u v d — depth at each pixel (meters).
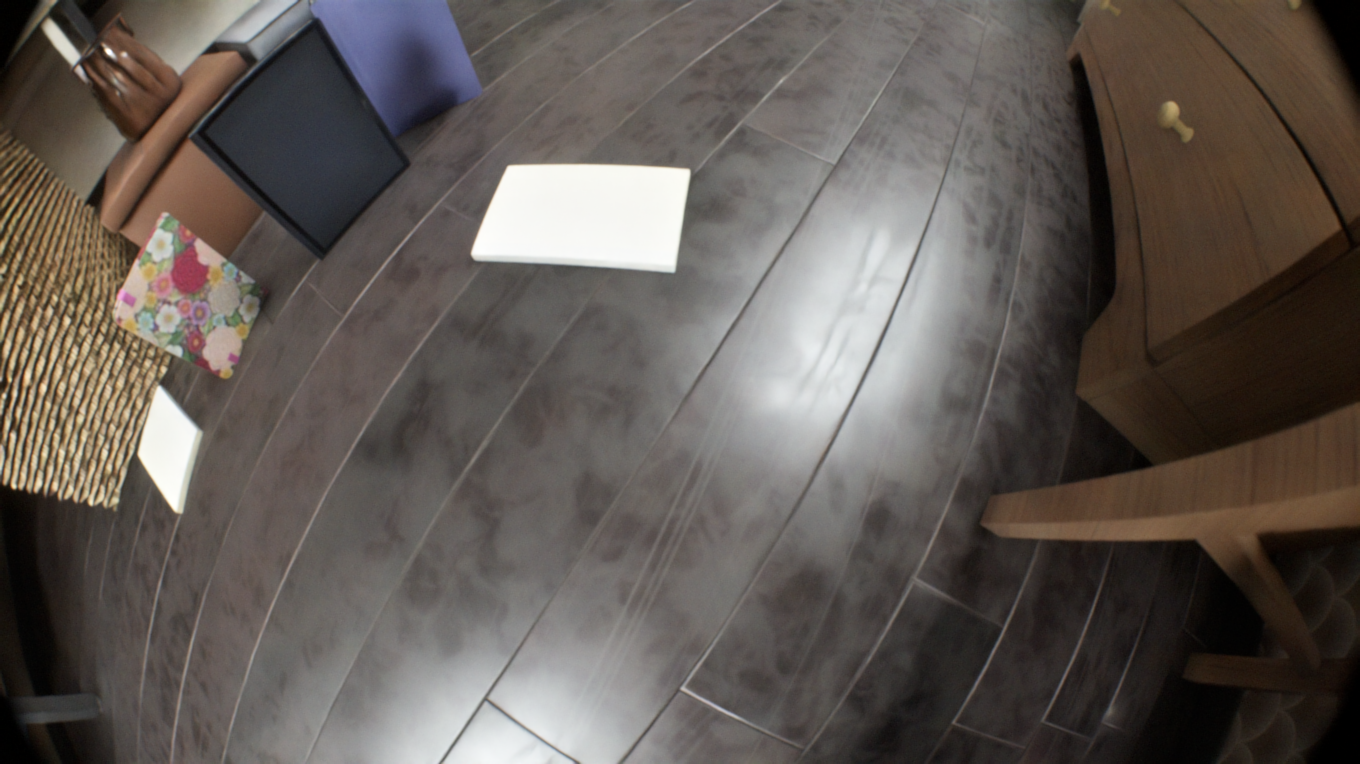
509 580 0.269
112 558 0.242
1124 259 0.272
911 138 0.391
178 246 0.220
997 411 0.297
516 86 0.428
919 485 0.283
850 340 0.318
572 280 0.338
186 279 0.239
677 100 0.406
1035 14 0.592
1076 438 0.287
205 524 0.272
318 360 0.324
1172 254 0.194
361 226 0.370
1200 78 0.137
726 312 0.326
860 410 0.301
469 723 0.234
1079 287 0.334
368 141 0.327
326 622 0.253
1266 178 0.082
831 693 0.240
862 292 0.330
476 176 0.380
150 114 0.203
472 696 0.241
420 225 0.364
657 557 0.274
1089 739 0.195
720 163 0.375
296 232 0.312
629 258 0.331
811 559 0.271
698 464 0.292
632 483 0.289
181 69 0.702
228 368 0.315
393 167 0.374
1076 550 0.257
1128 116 0.280
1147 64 0.229
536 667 0.250
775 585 0.266
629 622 0.261
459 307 0.334
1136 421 0.259
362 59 0.304
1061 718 0.209
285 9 0.248
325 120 0.270
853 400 0.304
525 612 0.263
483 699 0.242
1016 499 0.239
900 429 0.296
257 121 0.210
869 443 0.294
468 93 0.418
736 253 0.343
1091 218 0.366
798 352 0.315
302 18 0.276
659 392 0.308
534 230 0.342
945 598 0.256
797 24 0.468
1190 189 0.172
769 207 0.357
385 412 0.308
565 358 0.318
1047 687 0.221
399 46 0.317
